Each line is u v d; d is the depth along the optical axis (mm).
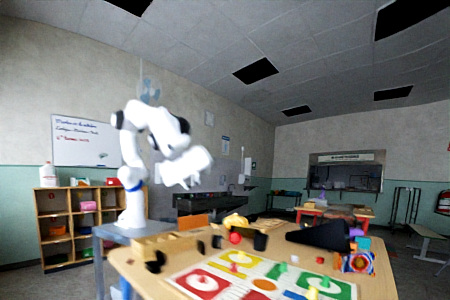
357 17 1212
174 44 2051
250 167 4135
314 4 1211
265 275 416
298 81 2625
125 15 1603
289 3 1277
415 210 2688
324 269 447
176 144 530
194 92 2975
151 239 648
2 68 1492
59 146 1917
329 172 7768
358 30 1347
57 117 1856
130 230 993
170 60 2366
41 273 1764
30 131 1745
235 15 1546
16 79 1583
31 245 1909
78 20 1622
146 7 1502
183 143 546
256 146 4500
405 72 1744
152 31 1836
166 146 578
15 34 1479
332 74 2258
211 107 3278
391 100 2501
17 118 1657
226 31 1784
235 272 432
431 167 2404
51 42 1686
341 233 501
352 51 1673
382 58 1621
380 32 1295
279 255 560
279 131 5000
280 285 369
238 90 3130
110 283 1607
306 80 2560
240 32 1776
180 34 1876
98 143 2162
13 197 1748
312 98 3125
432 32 1266
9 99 1585
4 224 1732
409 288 1171
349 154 3664
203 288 372
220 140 3568
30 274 1734
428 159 2425
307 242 602
